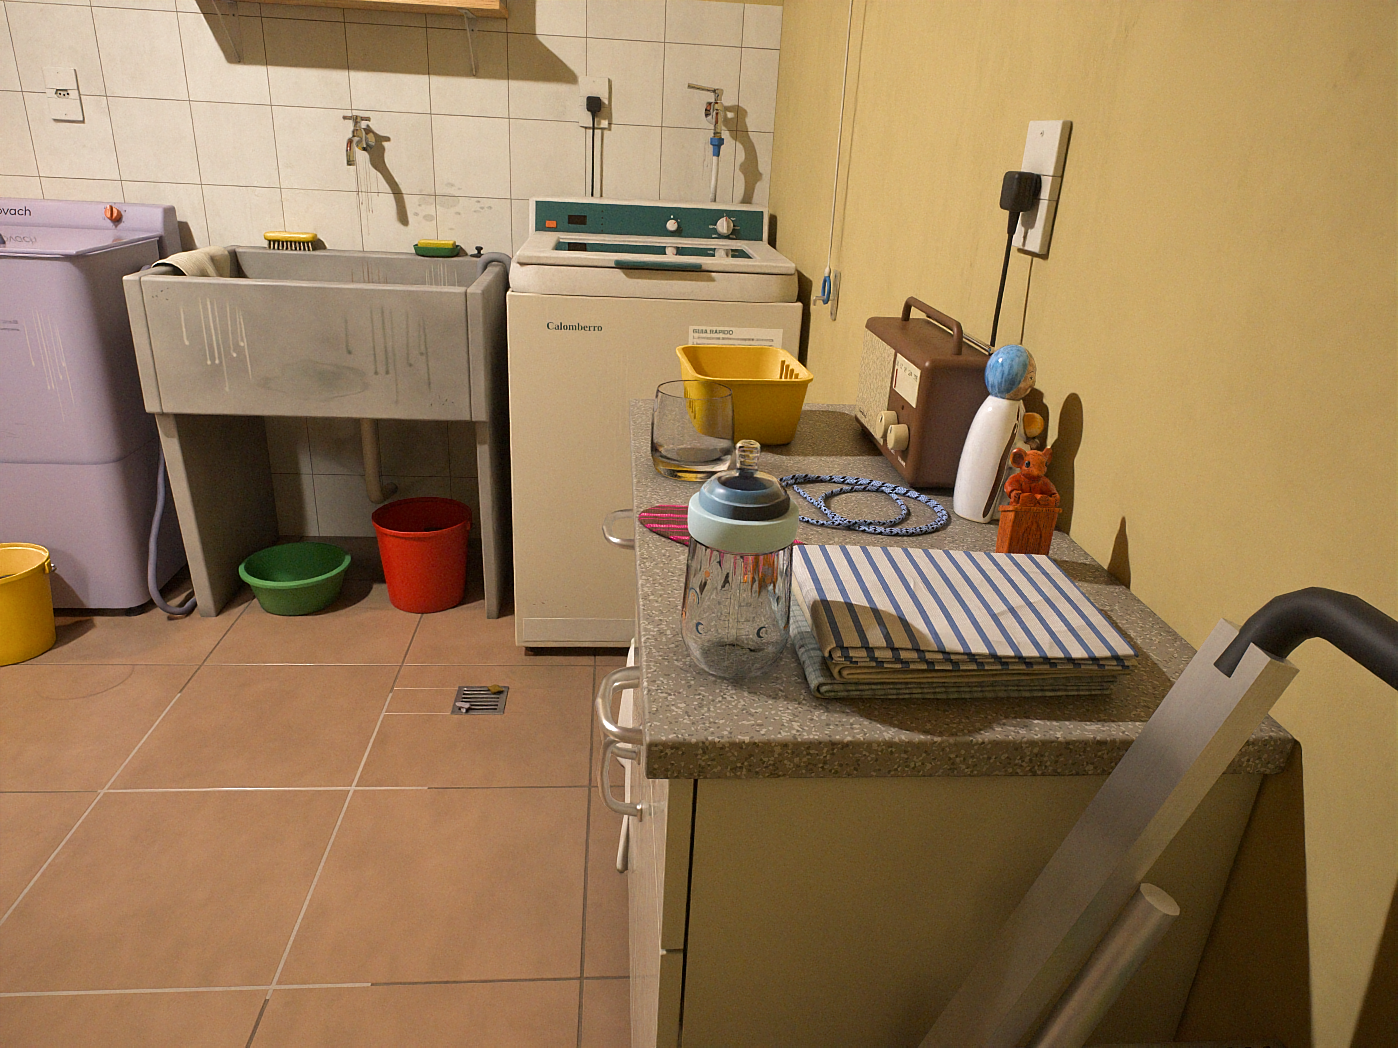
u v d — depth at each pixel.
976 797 0.584
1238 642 0.465
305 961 1.413
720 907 0.603
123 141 2.400
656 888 0.671
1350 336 0.536
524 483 2.081
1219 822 0.608
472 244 2.562
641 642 0.637
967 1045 0.552
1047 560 0.701
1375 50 0.521
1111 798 0.511
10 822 1.654
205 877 1.558
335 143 2.440
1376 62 0.521
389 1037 1.303
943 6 1.216
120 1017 1.310
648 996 0.757
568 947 1.461
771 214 2.531
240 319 2.013
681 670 0.603
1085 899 0.504
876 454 1.048
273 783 1.785
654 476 0.944
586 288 1.929
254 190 2.468
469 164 2.484
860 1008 0.648
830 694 0.577
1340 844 0.537
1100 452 0.808
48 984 1.354
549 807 1.761
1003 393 0.840
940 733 0.553
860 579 0.651
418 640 2.305
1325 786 0.549
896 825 0.588
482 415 2.135
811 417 1.177
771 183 2.539
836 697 0.582
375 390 2.094
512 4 2.351
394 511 2.498
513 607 2.488
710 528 0.554
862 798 0.578
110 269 2.121
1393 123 0.509
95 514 2.209
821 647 0.580
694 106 2.473
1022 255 0.969
